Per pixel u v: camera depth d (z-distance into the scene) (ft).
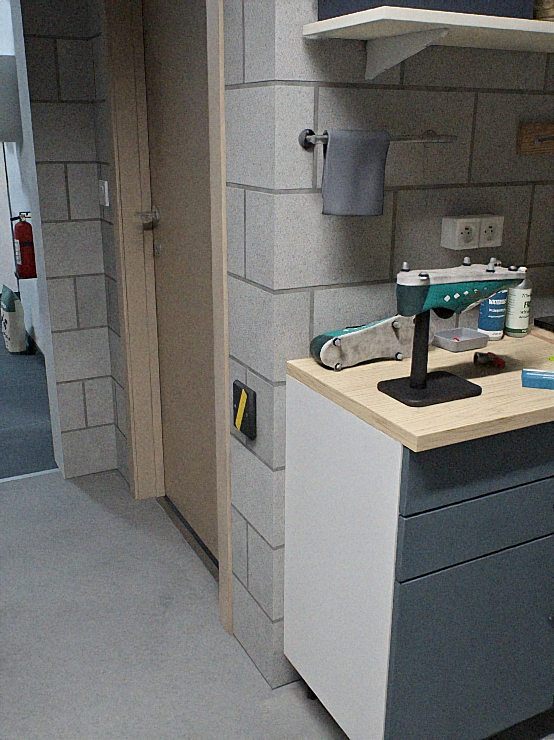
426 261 5.462
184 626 6.738
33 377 13.383
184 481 8.362
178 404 8.165
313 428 4.928
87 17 8.065
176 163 7.168
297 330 5.116
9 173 14.673
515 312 5.684
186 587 7.309
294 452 5.234
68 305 8.905
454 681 4.756
